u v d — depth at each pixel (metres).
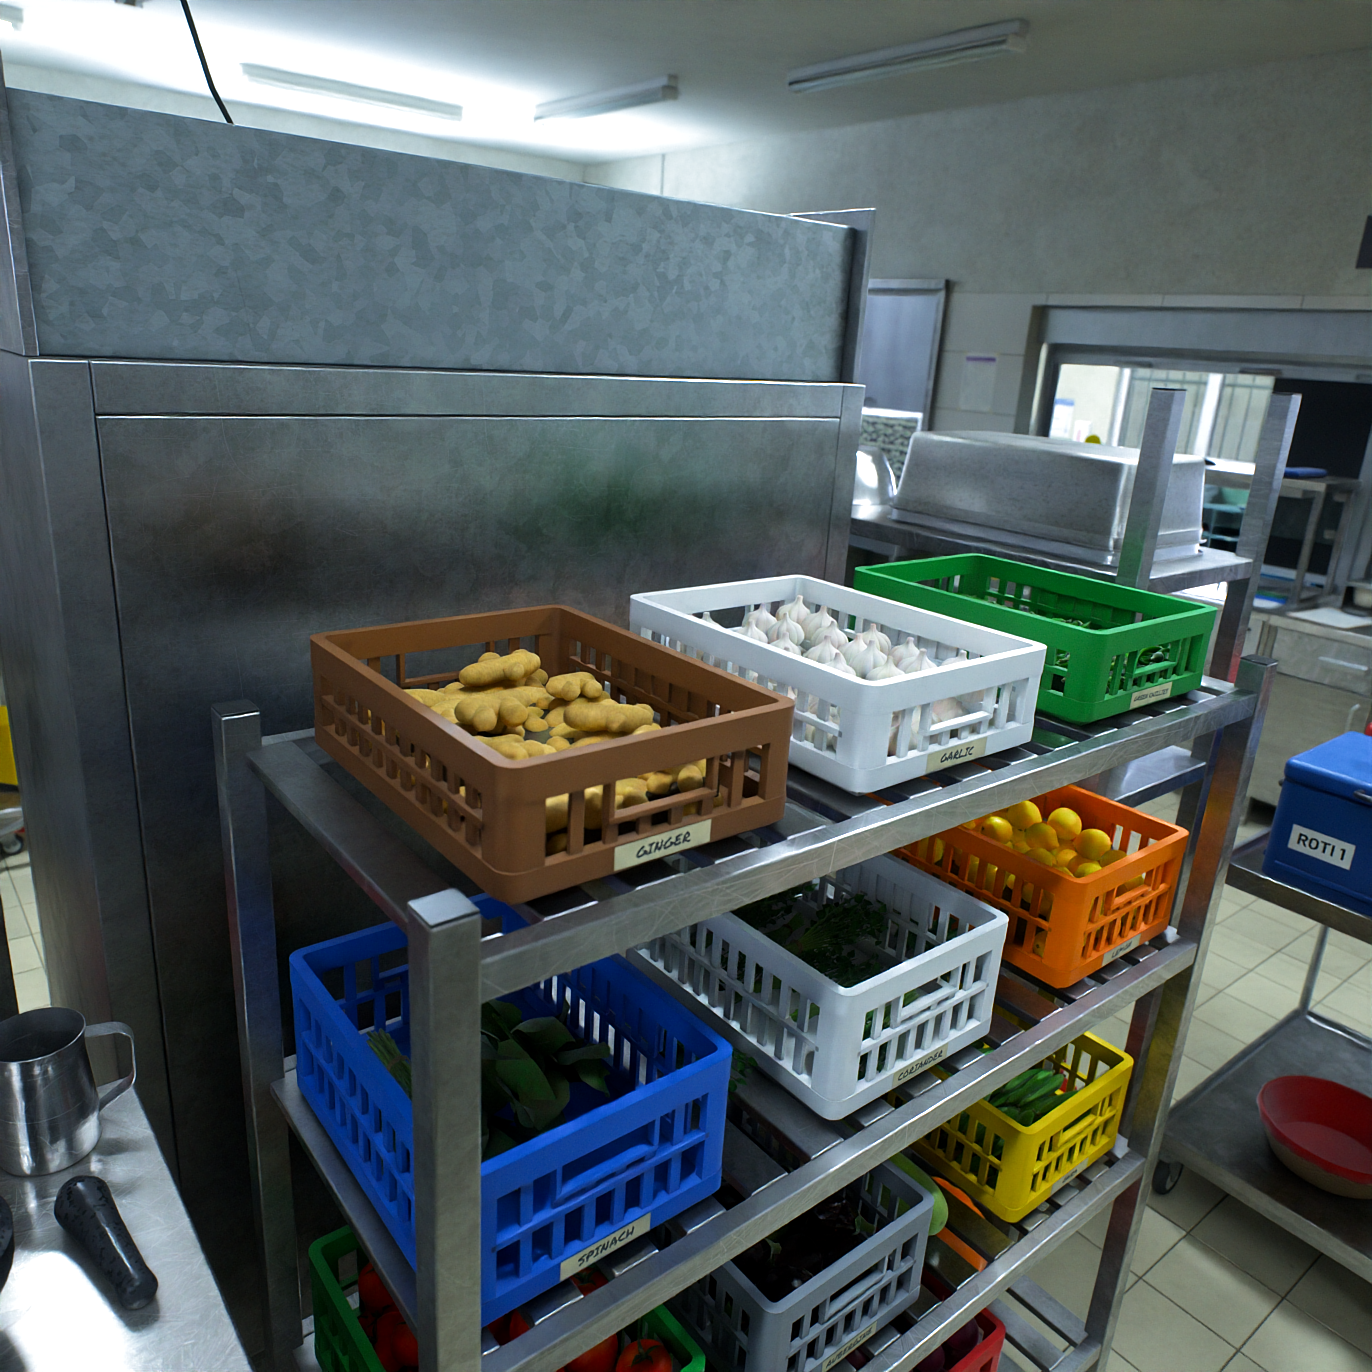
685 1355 1.154
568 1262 0.941
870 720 1.004
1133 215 4.808
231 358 1.304
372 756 0.960
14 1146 1.142
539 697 1.101
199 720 1.353
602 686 1.168
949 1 3.801
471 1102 0.756
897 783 1.075
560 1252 0.939
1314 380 4.895
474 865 0.811
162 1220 1.114
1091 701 1.262
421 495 1.458
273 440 1.314
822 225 1.837
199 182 1.230
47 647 1.342
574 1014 1.243
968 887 1.527
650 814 0.858
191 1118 1.502
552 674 1.230
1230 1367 1.979
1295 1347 2.028
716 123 6.170
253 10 4.450
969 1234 1.538
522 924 1.306
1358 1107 2.347
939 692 1.055
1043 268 5.192
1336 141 4.143
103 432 1.196
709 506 1.789
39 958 2.990
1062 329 5.252
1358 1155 2.290
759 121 6.042
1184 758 2.051
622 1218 0.980
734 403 1.760
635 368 1.678
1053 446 1.919
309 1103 1.136
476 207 1.444
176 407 1.236
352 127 6.904
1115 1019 3.013
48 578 1.247
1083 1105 1.587
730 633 1.140
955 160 5.487
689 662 1.029
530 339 1.550
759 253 1.768
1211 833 1.540
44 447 1.165
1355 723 3.910
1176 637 1.348
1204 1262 2.209
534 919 0.800
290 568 1.372
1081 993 1.441
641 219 1.610
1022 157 5.191
